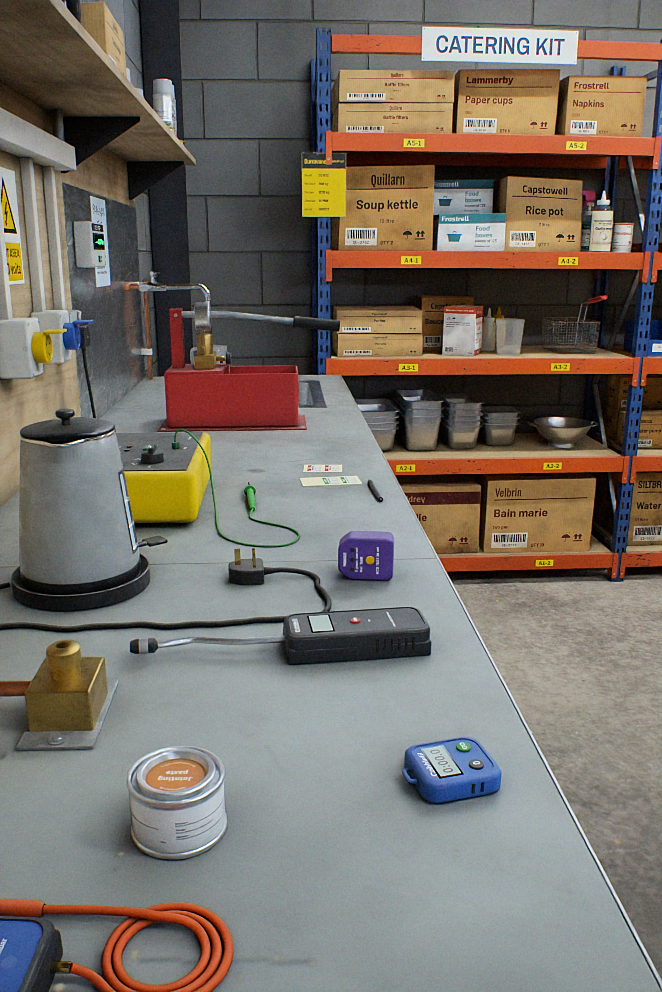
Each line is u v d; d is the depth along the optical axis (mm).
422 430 3333
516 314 3581
